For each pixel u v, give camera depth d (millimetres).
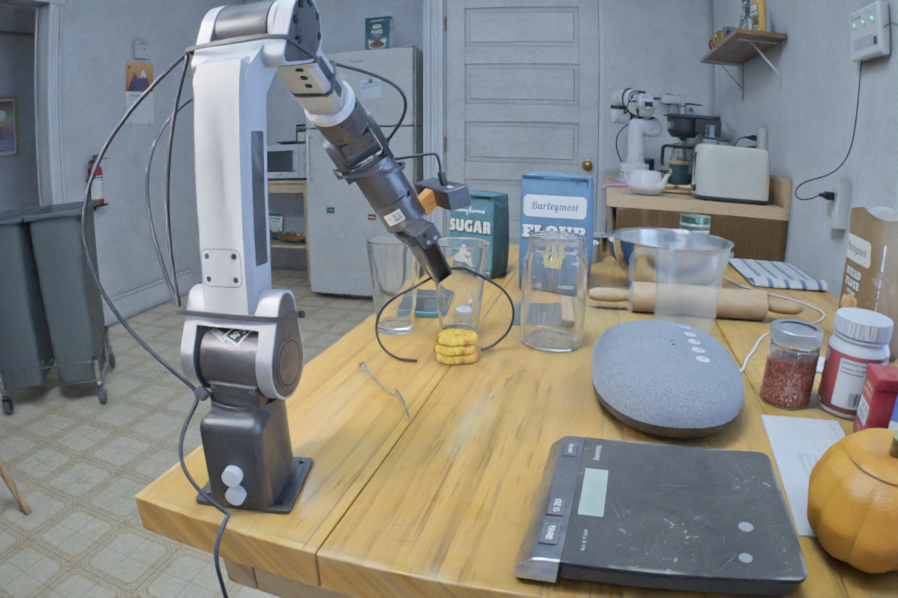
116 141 3292
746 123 2236
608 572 365
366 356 827
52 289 2094
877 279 720
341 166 693
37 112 2741
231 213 431
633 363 622
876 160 1025
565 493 450
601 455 505
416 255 784
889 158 960
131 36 3244
